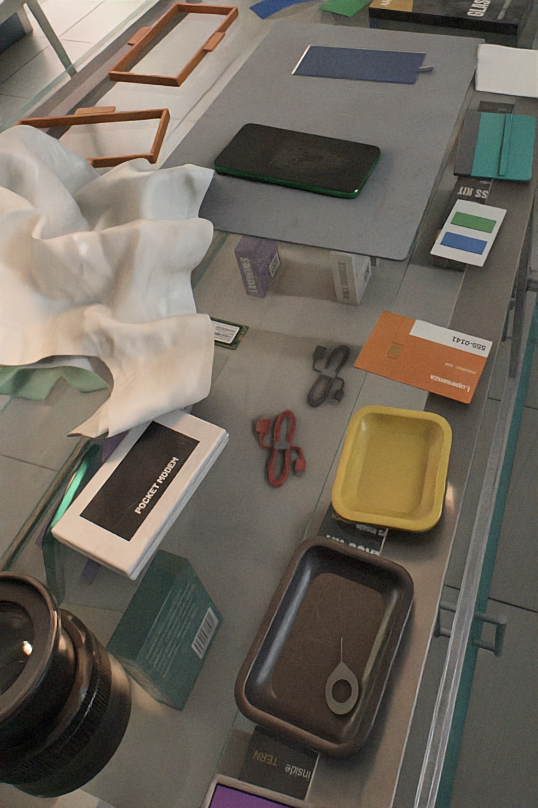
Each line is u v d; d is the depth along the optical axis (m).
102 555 0.400
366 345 0.513
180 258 0.522
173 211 0.595
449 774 0.855
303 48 0.826
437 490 0.419
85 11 3.072
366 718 0.337
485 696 1.160
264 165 0.656
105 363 0.499
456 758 0.979
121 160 0.680
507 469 1.116
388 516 0.410
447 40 0.822
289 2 0.909
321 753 0.329
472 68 0.775
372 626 0.376
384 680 0.348
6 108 2.538
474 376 0.489
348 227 0.601
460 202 0.621
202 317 0.506
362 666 0.363
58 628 0.287
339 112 0.727
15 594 0.299
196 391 0.462
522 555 1.319
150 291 0.520
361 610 0.382
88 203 0.597
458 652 0.716
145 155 0.679
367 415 0.461
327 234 0.597
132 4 3.098
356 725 0.341
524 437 1.493
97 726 0.319
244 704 0.344
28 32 2.947
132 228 0.511
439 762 0.673
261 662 0.362
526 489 1.411
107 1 3.133
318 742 0.331
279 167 0.652
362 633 0.374
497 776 1.083
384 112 0.723
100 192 0.586
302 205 0.625
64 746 0.301
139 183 0.570
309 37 0.845
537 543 1.333
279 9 0.898
